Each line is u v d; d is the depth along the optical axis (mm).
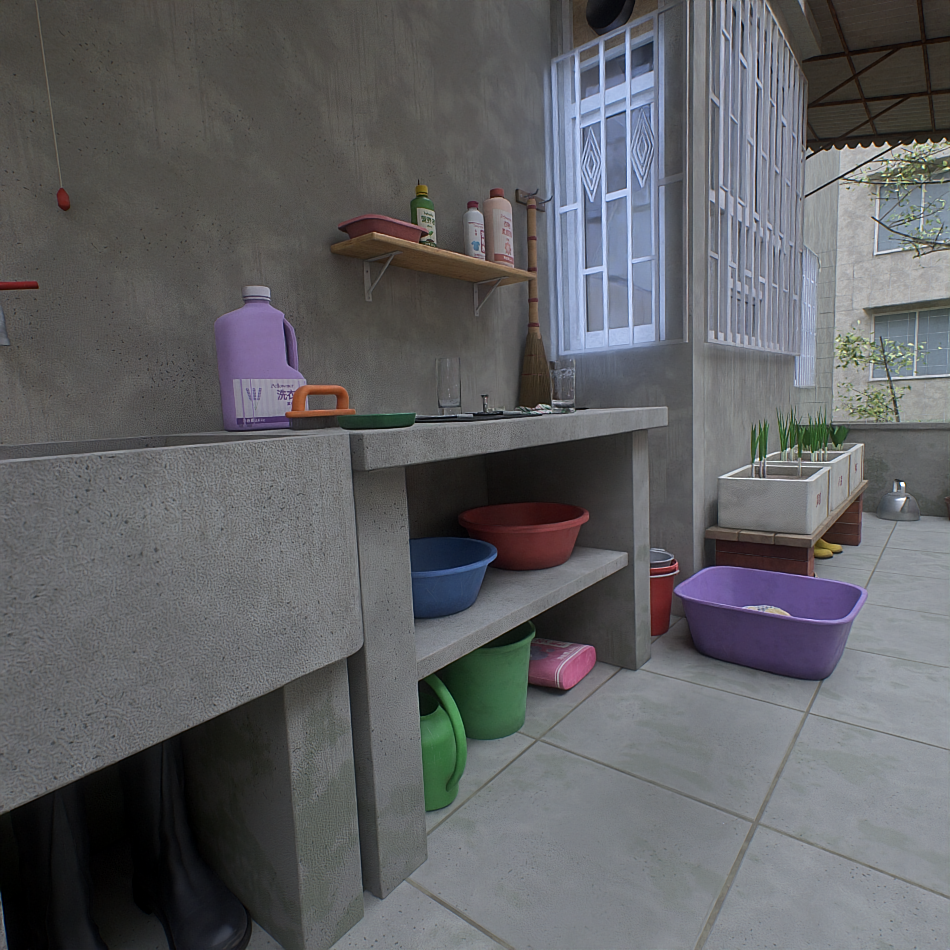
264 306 1223
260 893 969
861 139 4592
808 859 1074
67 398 1108
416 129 1775
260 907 975
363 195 1629
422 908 1004
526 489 1998
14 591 565
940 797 1221
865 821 1161
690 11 1995
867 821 1161
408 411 1791
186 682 694
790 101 2936
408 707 1053
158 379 1231
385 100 1678
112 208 1156
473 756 1424
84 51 1113
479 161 2008
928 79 3551
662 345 2181
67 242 1101
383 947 937
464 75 1933
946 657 1834
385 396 1717
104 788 1184
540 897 1015
